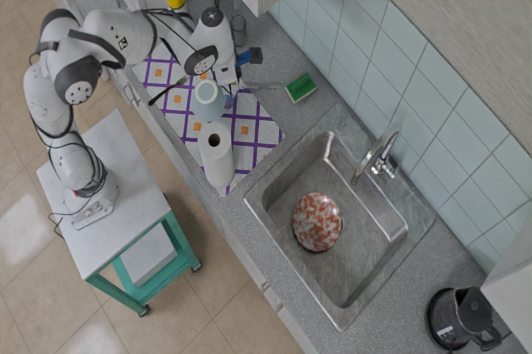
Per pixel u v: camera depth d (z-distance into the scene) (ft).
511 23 3.102
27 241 8.341
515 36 3.132
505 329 4.948
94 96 9.261
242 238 5.295
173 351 7.759
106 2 6.325
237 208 5.404
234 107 5.801
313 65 5.987
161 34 4.398
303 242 5.794
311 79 5.848
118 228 5.336
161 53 6.052
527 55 3.127
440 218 5.353
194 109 5.711
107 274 8.160
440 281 5.127
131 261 7.170
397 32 4.227
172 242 7.602
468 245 5.151
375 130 5.575
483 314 4.294
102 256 5.235
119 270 7.459
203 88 5.646
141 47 3.788
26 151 8.900
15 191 8.643
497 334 4.283
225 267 8.199
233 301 8.017
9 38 9.737
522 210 4.027
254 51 4.861
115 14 3.602
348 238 5.861
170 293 8.060
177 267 7.475
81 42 3.525
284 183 5.862
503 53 3.313
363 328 4.981
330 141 5.847
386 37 4.409
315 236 5.855
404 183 5.475
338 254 5.799
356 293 5.436
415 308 5.039
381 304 5.058
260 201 5.421
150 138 8.967
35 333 7.831
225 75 4.639
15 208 8.538
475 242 4.992
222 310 7.970
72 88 3.433
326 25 5.208
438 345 4.843
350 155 5.623
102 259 5.224
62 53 3.435
